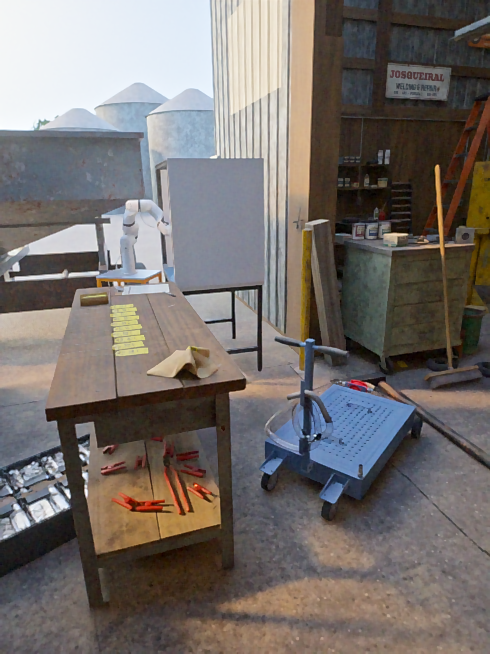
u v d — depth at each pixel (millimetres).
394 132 6443
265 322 4698
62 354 1628
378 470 2082
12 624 1476
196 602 1543
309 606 1521
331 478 1962
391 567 1670
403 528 1858
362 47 6112
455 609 1501
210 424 1536
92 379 1410
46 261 5791
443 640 1400
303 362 3420
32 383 3316
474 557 1708
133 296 2483
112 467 1913
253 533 1846
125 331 1873
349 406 2532
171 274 3526
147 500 1740
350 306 3661
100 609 1524
